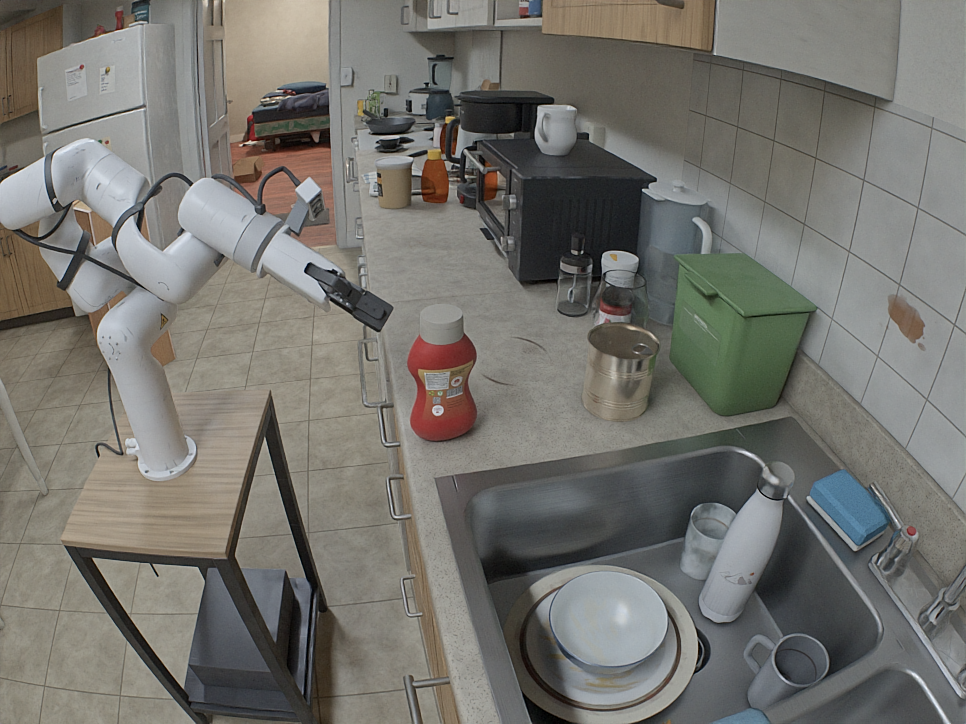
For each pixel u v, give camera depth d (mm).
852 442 739
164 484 906
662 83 1164
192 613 1467
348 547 1762
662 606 684
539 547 798
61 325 2948
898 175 599
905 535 540
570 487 749
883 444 675
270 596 1290
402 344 1013
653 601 702
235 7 6759
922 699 426
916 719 427
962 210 504
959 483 545
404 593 1256
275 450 1219
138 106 2413
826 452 785
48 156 575
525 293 1197
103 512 827
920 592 527
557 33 861
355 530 1826
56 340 2789
